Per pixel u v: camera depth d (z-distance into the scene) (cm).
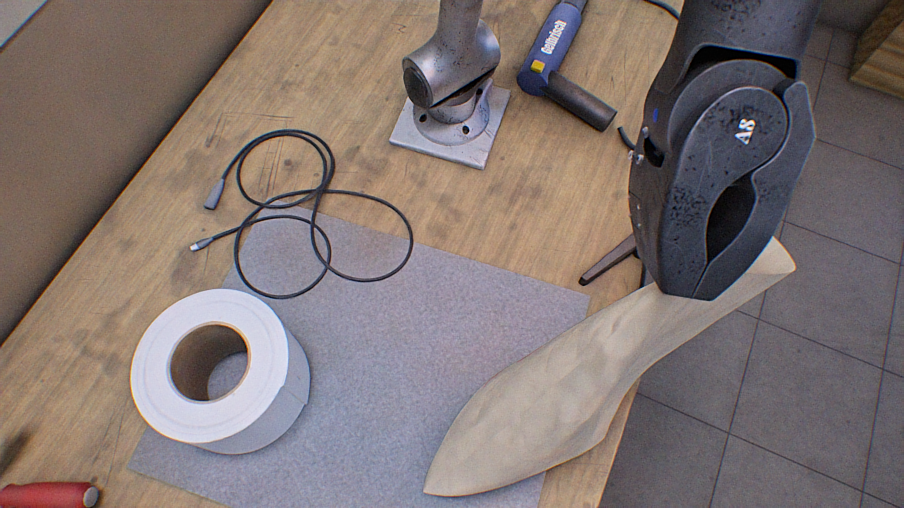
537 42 85.6
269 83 87.1
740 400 154.7
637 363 54.0
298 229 77.3
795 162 30.3
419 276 74.9
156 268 75.2
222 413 57.5
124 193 79.5
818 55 201.6
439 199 79.6
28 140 65.1
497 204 79.4
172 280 74.6
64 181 71.6
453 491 59.2
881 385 156.6
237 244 75.8
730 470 147.7
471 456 56.5
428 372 70.0
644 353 51.3
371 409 68.2
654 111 33.6
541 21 92.5
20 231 68.6
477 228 77.9
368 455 66.2
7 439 66.7
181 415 57.3
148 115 80.2
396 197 79.7
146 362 59.4
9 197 65.6
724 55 31.7
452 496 64.6
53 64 64.3
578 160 82.3
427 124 81.3
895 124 190.4
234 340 66.5
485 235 77.5
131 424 67.5
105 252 76.0
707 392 155.4
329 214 78.5
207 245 76.2
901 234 174.6
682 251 32.8
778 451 149.7
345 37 90.8
